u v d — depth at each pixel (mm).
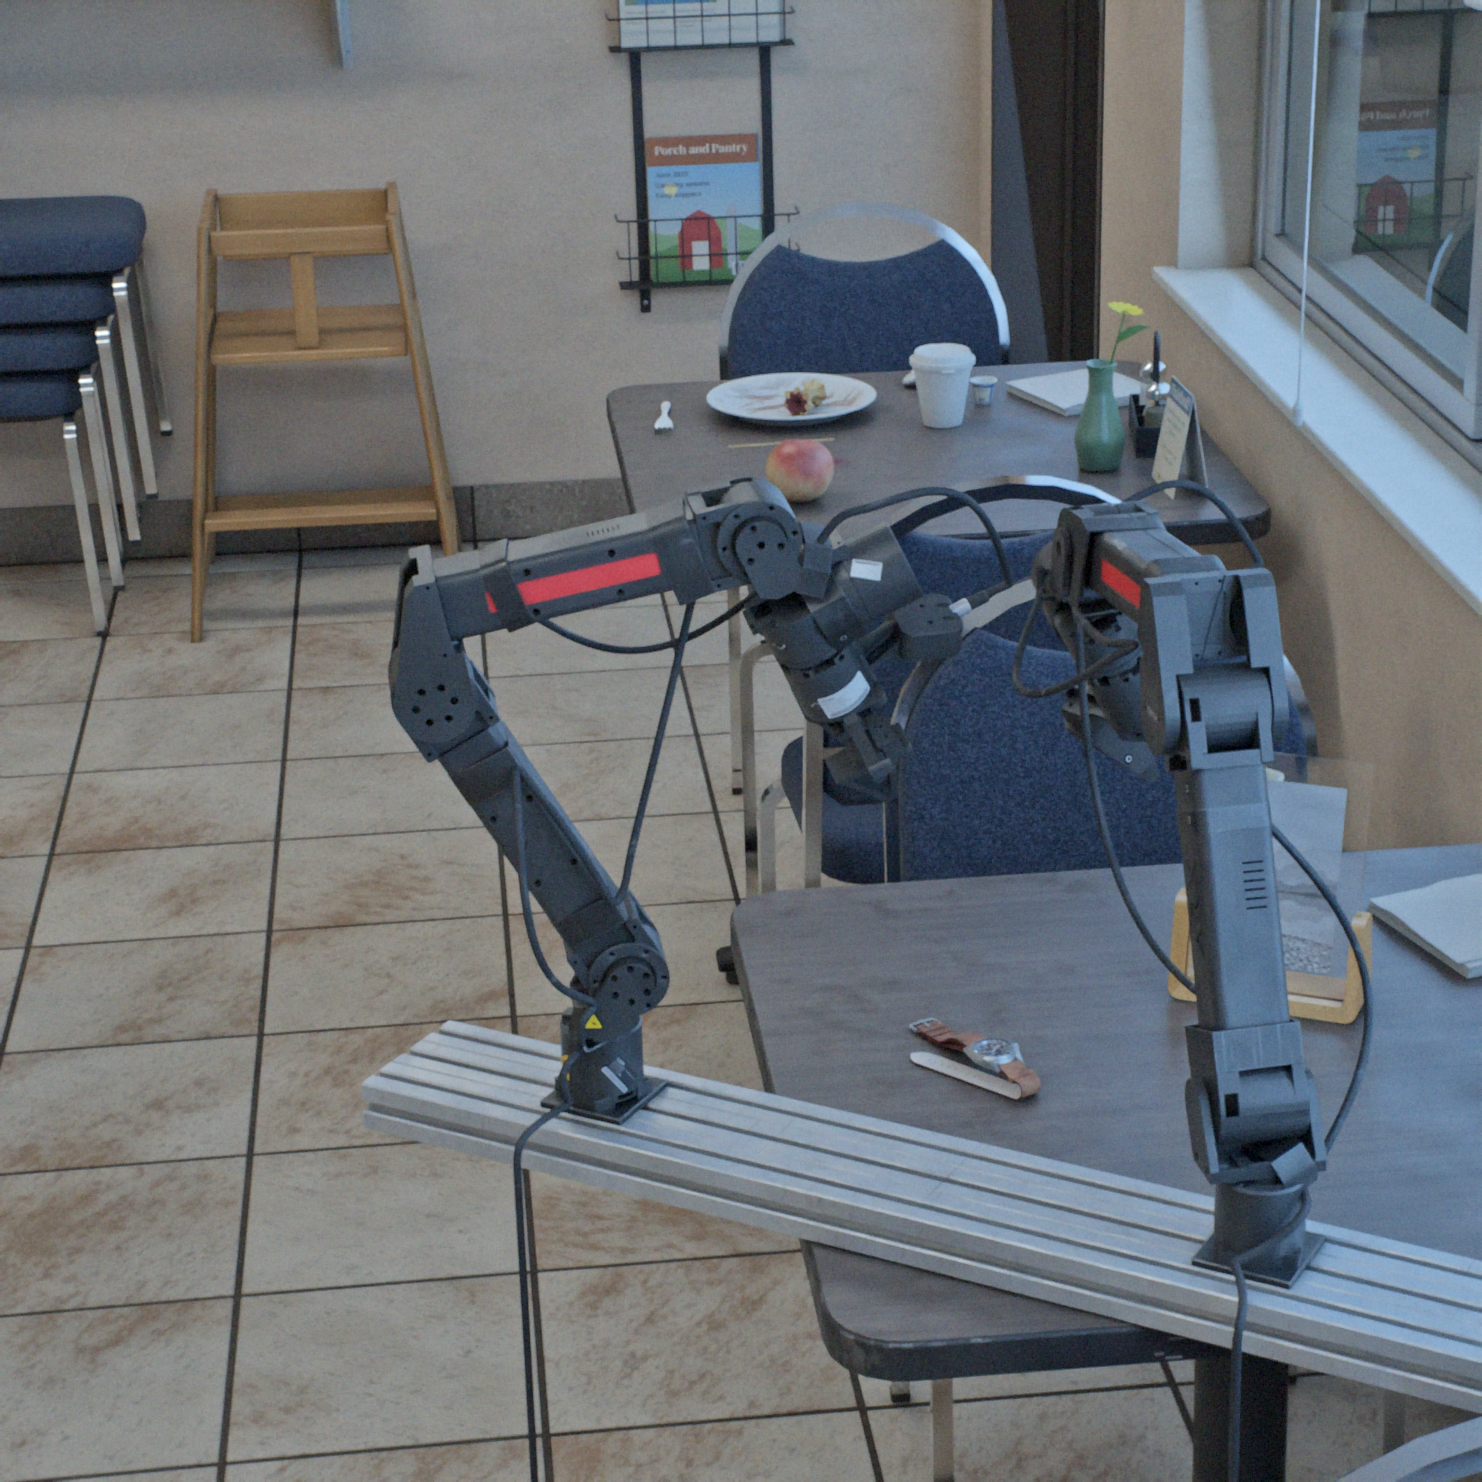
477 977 4450
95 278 5659
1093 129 5948
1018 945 2749
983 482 3433
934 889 2862
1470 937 2712
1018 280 6037
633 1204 3854
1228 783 2141
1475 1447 1768
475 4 5920
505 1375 3515
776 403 4371
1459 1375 2075
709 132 6050
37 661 5700
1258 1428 2636
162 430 6108
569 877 2325
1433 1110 2458
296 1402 3479
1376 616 3660
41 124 5918
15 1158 4005
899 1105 2485
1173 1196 2263
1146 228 4720
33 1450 3412
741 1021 4302
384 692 5514
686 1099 2415
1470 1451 1769
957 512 3900
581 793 5067
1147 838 3173
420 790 5095
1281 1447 2660
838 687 2320
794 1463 3347
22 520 6174
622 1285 3682
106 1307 3675
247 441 6172
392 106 5971
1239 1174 2140
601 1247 3762
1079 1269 2190
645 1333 3586
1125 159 4835
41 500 6172
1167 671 2133
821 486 3928
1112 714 2445
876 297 4748
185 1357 3569
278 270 6059
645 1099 2406
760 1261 3723
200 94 5927
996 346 4778
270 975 4475
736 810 4991
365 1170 3949
